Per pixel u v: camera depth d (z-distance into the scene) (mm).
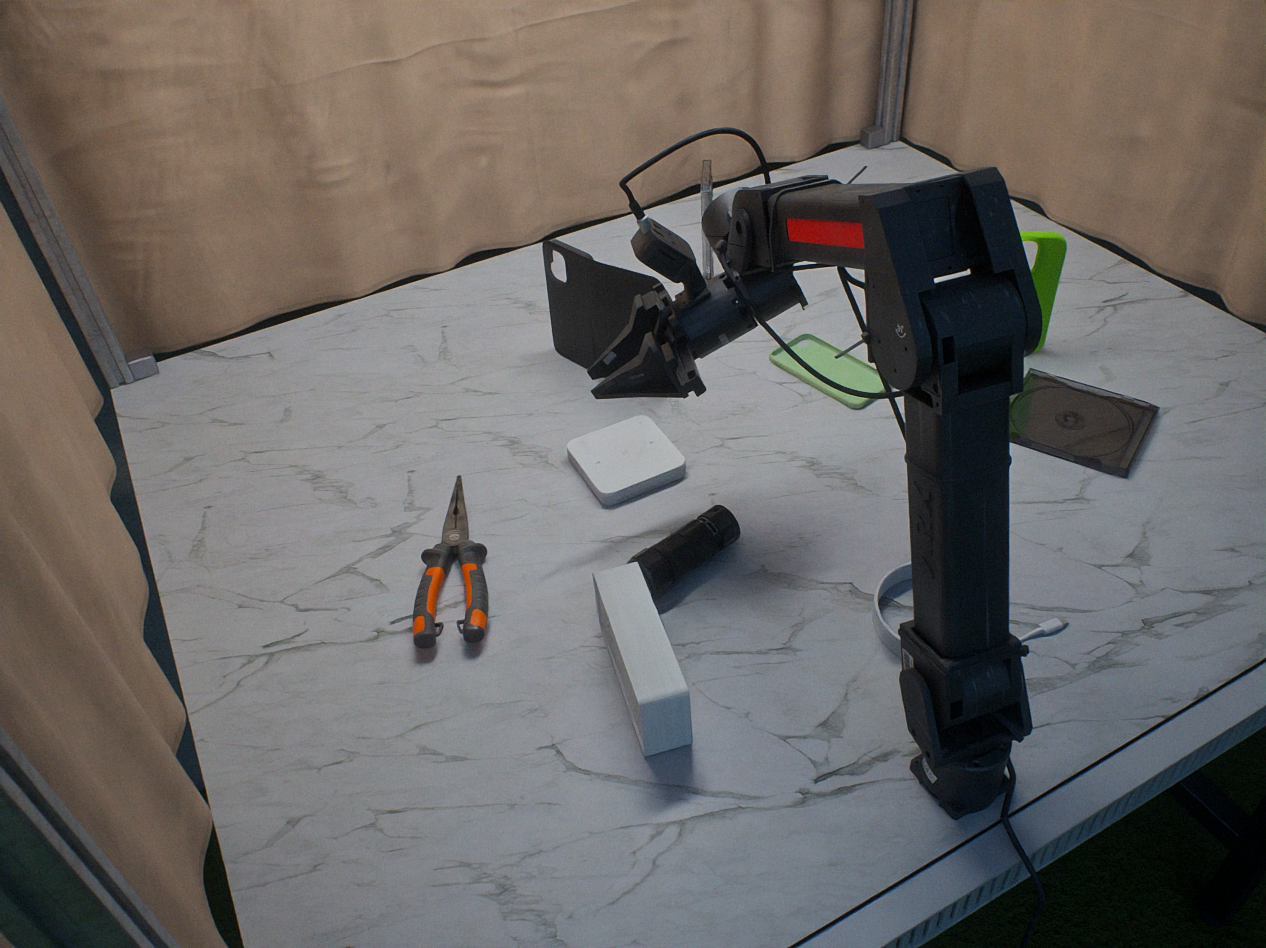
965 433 629
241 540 1049
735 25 1450
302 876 768
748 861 755
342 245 1346
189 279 1281
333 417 1197
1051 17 1327
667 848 767
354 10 1202
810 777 804
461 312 1353
